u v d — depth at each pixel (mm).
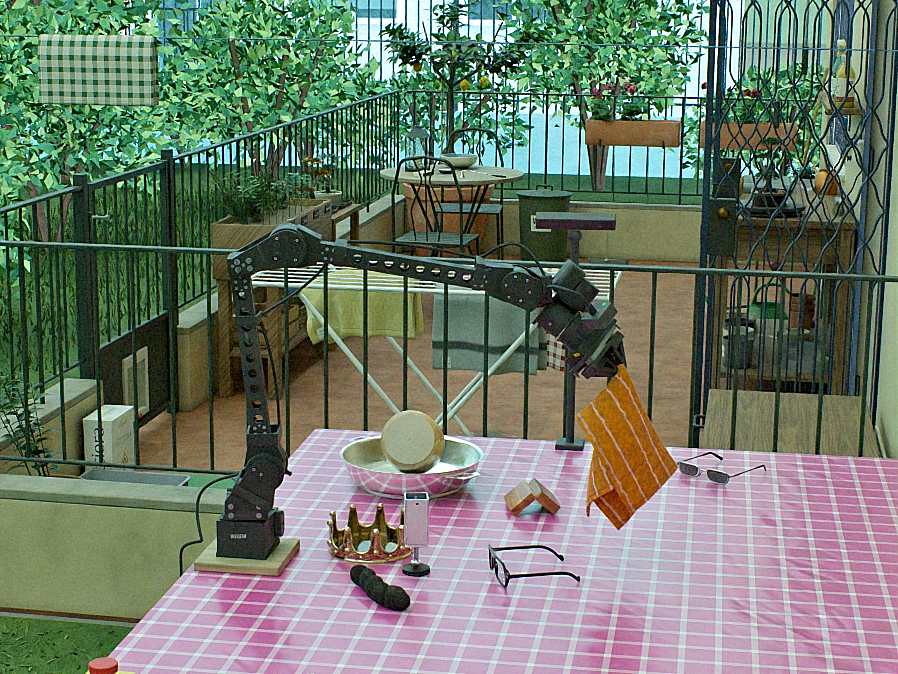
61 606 4773
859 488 3383
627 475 2855
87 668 4404
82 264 5945
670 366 7907
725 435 4742
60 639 4594
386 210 10571
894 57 5166
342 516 3178
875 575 2886
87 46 4651
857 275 4242
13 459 4776
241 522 2880
